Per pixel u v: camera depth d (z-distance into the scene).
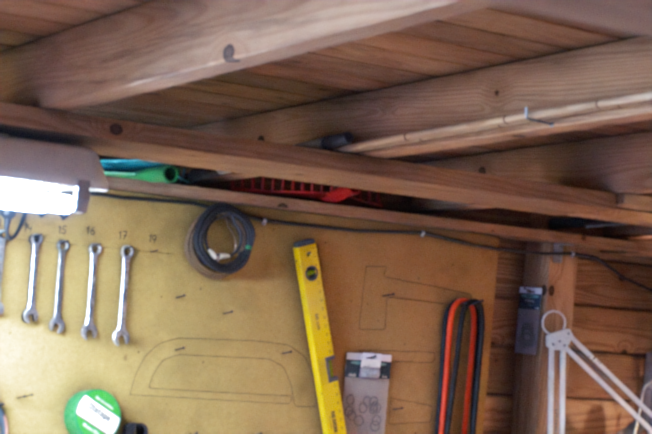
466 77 2.829
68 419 3.310
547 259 4.136
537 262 4.165
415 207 3.976
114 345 3.404
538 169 3.629
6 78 2.809
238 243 3.576
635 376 4.452
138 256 3.433
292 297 3.661
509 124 2.683
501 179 3.247
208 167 3.043
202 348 3.527
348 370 3.746
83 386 3.364
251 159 2.909
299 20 2.077
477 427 3.982
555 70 2.646
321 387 3.665
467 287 3.956
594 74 2.571
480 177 3.215
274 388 3.637
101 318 3.385
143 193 3.456
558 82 2.637
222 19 2.234
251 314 3.598
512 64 2.734
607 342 4.388
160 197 3.461
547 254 4.106
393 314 3.827
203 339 3.528
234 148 2.884
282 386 3.649
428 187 3.194
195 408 3.520
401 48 2.675
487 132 2.769
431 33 2.552
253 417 3.606
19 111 2.647
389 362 3.814
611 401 4.402
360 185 3.210
